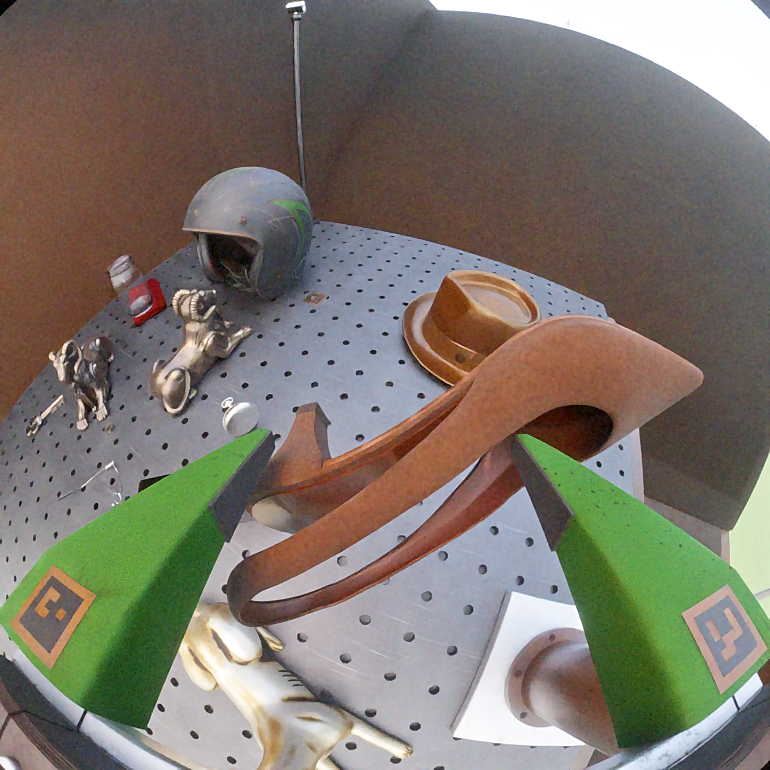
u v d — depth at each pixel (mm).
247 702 145
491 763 130
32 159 229
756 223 647
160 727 120
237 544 288
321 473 94
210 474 70
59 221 409
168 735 117
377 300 571
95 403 377
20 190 246
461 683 203
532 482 78
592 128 977
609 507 55
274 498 96
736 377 880
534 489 76
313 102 1022
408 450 103
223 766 109
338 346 487
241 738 141
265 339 492
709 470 978
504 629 228
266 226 427
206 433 380
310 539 74
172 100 498
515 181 1186
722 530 933
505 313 407
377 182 1397
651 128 827
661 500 1105
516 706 164
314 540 74
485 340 412
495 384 94
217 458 78
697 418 1002
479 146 1207
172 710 142
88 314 634
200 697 164
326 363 463
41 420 336
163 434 365
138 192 610
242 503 74
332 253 693
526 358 95
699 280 919
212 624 189
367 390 434
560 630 213
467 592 270
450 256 714
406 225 1384
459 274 455
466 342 430
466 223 1295
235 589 69
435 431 91
